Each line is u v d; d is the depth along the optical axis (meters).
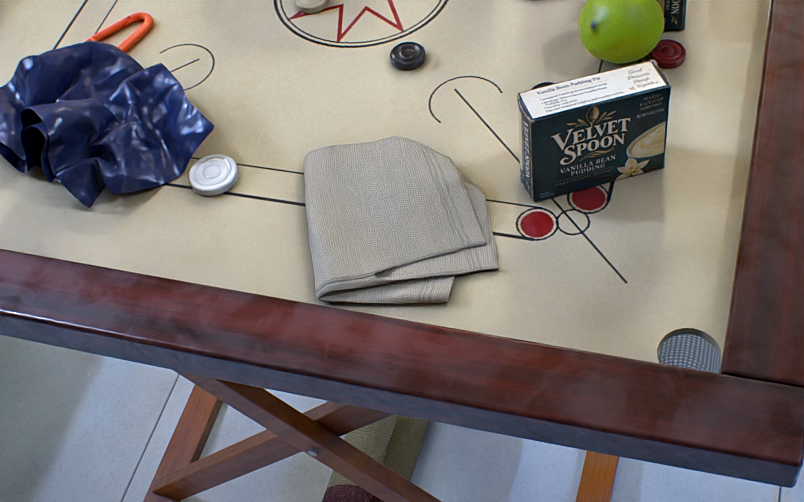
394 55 1.017
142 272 0.906
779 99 0.920
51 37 1.098
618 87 0.852
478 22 1.044
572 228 0.888
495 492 1.435
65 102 0.941
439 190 0.905
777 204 0.855
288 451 1.239
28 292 0.881
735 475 0.757
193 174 0.954
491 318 0.845
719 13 1.019
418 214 0.896
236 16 1.086
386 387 0.796
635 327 0.826
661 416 0.758
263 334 0.833
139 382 1.593
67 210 0.956
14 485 1.512
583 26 0.965
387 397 0.803
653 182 0.907
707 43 0.997
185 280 0.897
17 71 1.019
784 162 0.879
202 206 0.942
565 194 0.909
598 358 0.791
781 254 0.827
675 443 0.747
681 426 0.752
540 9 1.046
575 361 0.791
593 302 0.844
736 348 0.783
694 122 0.941
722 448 0.739
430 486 1.449
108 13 1.110
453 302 0.857
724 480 1.410
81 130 0.950
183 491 1.422
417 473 1.462
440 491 1.444
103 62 1.033
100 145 0.947
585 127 0.855
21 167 0.986
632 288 0.847
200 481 1.380
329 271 0.864
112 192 0.942
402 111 0.984
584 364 0.789
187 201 0.948
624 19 0.938
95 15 1.111
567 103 0.845
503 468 1.454
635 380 0.777
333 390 0.817
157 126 0.986
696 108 0.951
